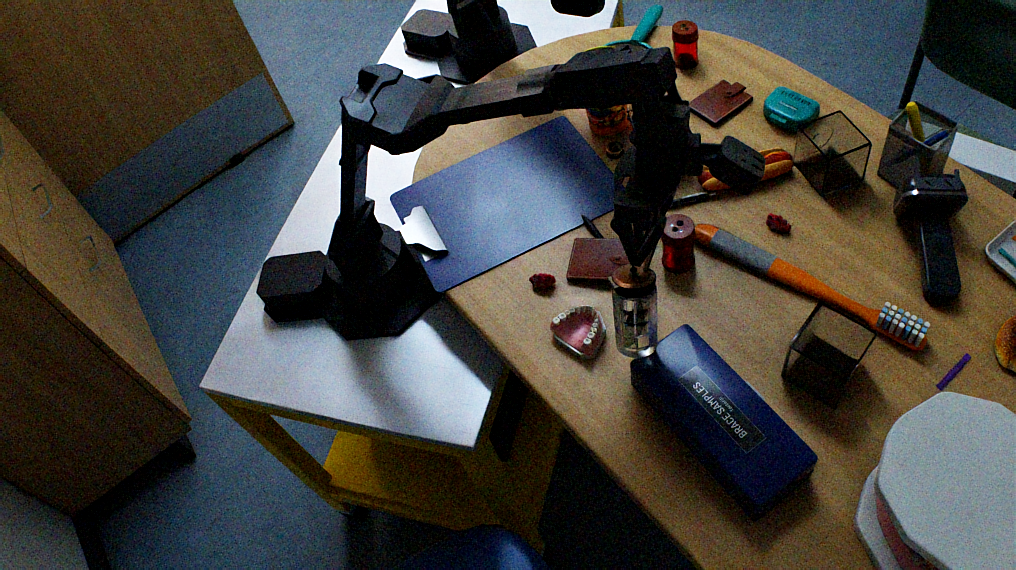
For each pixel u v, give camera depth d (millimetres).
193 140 2342
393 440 1068
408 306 1140
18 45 1792
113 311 1690
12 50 1788
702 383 839
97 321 1504
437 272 1073
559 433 1491
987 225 952
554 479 1650
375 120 795
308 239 1276
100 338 1449
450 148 1226
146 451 1719
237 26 2196
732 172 676
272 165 2460
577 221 1081
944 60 1338
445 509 1423
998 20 1167
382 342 1121
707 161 688
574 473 1649
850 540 756
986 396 814
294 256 1184
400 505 1455
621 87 665
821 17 2420
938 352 861
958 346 859
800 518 782
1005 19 1153
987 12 1174
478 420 1017
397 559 1601
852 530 762
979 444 648
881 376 859
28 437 1460
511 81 748
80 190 2180
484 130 1236
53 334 1363
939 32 1297
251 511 1728
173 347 2075
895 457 660
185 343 2075
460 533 1116
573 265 1026
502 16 1422
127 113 2135
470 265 1070
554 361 958
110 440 1623
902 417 681
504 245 1080
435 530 1627
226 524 1718
